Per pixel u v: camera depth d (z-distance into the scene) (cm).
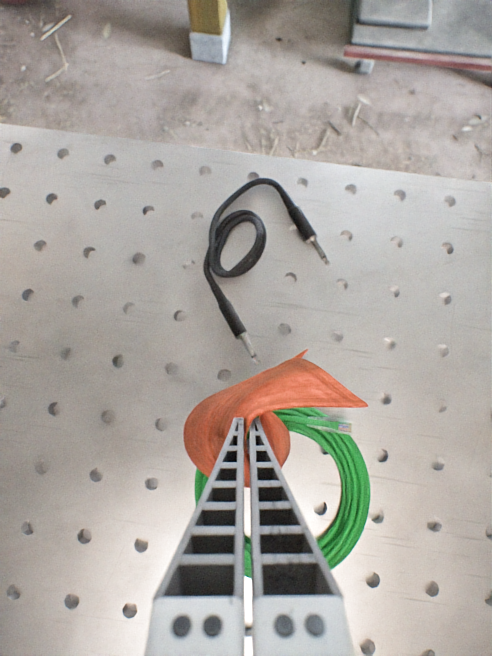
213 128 123.6
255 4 132.2
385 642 34.4
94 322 39.8
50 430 37.9
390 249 41.1
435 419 37.9
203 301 40.2
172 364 40.2
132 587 35.3
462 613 34.8
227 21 121.7
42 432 37.8
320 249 40.1
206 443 25.6
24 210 42.1
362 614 34.8
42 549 35.9
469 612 34.8
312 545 10.7
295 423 36.5
